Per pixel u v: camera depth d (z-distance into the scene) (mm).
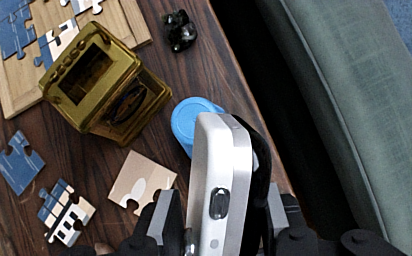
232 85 480
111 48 352
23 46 519
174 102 486
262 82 966
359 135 448
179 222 145
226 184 118
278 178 456
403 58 468
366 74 445
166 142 480
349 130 457
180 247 142
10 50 521
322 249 105
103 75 348
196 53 492
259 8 780
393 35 477
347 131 456
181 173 472
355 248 95
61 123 502
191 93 485
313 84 496
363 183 453
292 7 484
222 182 118
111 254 113
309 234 106
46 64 508
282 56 825
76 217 475
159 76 493
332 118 478
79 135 496
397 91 438
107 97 352
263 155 121
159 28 503
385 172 432
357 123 449
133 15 500
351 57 451
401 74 448
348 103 453
